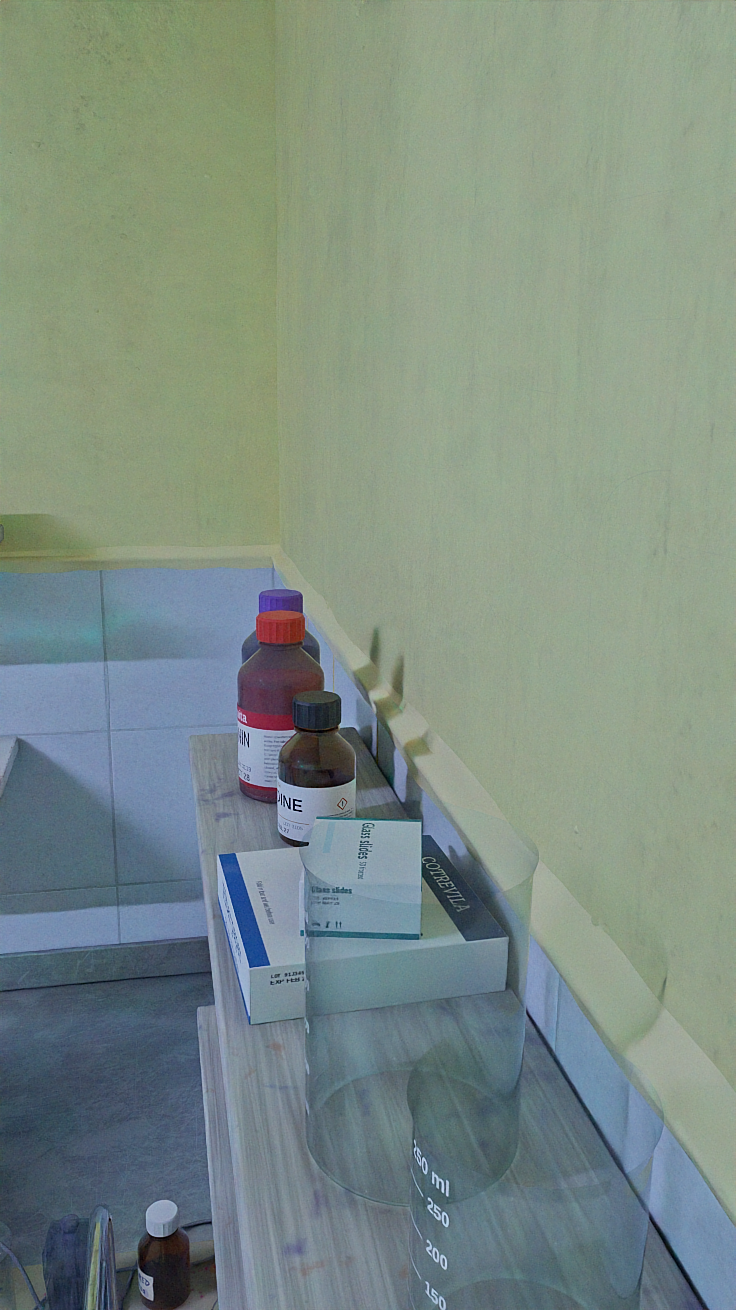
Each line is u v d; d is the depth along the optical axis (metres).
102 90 1.407
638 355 0.404
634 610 0.420
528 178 0.513
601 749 0.456
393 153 0.791
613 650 0.441
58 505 1.524
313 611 1.189
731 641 0.348
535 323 0.510
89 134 1.416
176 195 1.455
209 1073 0.899
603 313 0.434
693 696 0.375
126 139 1.426
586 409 0.455
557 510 0.495
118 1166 1.293
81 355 1.481
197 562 1.571
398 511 0.811
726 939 0.359
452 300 0.652
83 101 1.405
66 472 1.515
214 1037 0.949
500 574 0.579
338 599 1.093
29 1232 1.191
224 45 1.421
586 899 0.479
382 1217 0.392
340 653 1.017
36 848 1.632
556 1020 0.493
